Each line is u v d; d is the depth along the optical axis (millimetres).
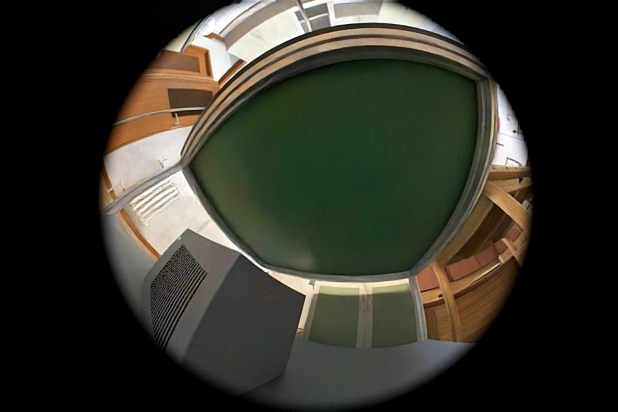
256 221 429
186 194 816
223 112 156
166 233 513
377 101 135
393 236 321
